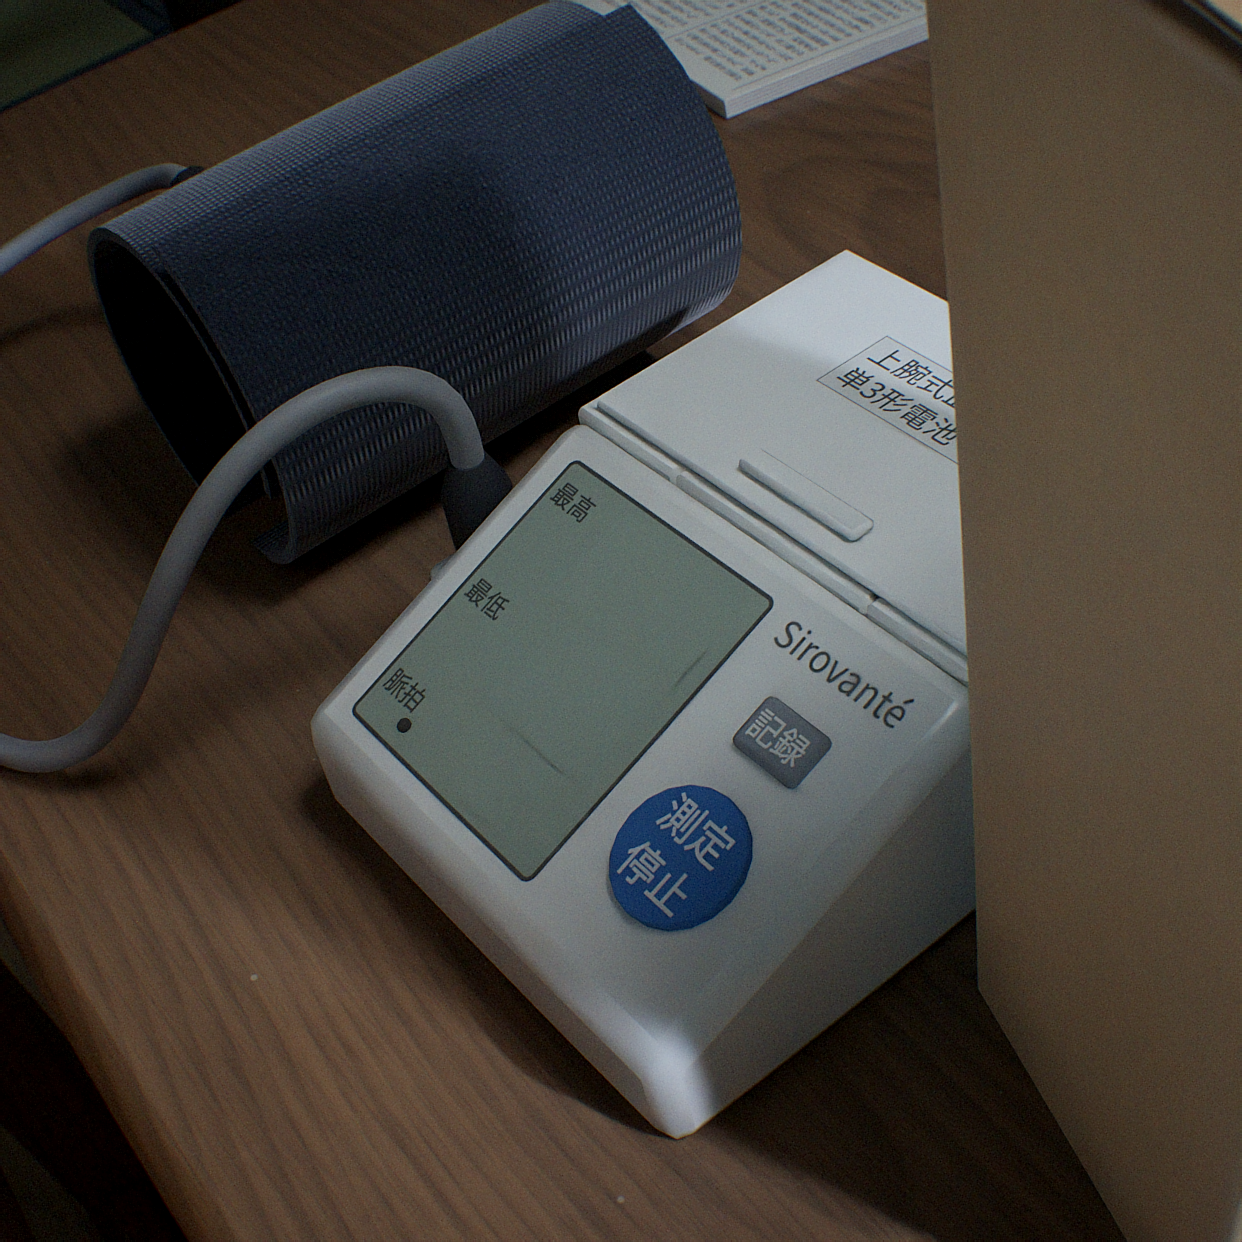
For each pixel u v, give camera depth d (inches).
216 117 24.89
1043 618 9.27
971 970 13.20
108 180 24.13
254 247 15.52
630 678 13.40
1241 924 8.06
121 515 18.73
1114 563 8.16
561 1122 12.85
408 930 14.32
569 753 13.33
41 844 15.60
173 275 15.34
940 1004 13.03
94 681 16.99
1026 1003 11.90
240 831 15.35
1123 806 9.05
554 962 12.61
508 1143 12.80
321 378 15.72
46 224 20.17
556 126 16.55
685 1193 12.29
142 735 16.36
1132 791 8.86
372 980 14.02
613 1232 12.16
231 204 15.65
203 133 24.61
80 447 19.74
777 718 12.59
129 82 26.29
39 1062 24.38
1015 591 9.54
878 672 12.51
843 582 13.03
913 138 21.48
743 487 13.80
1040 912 10.96
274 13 27.12
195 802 15.67
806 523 13.40
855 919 12.34
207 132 24.61
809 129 21.99
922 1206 11.91
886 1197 12.00
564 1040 13.35
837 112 22.18
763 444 14.12
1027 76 7.24
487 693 13.93
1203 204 6.27
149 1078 13.66
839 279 15.53
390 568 17.43
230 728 16.25
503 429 17.80
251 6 27.48
